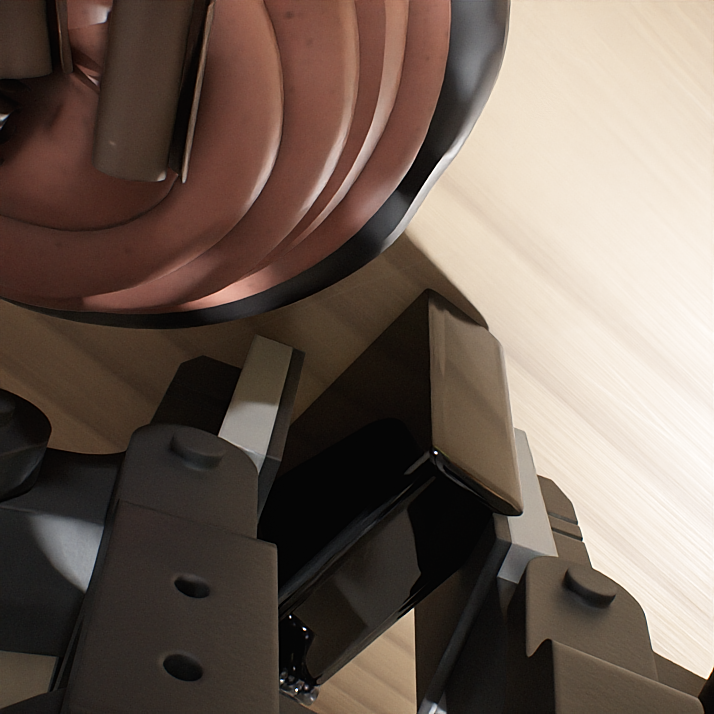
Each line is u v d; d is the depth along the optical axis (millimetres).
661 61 139
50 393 165
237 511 103
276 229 95
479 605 123
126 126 76
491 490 125
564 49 139
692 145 144
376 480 130
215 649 75
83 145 81
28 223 90
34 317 159
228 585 82
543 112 143
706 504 171
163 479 104
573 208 149
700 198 147
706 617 182
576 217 149
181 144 81
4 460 98
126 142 76
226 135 84
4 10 75
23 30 76
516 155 145
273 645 78
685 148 144
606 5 136
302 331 159
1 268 92
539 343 159
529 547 121
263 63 82
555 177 147
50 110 82
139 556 82
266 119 84
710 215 149
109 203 85
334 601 132
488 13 100
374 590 131
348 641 135
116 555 81
